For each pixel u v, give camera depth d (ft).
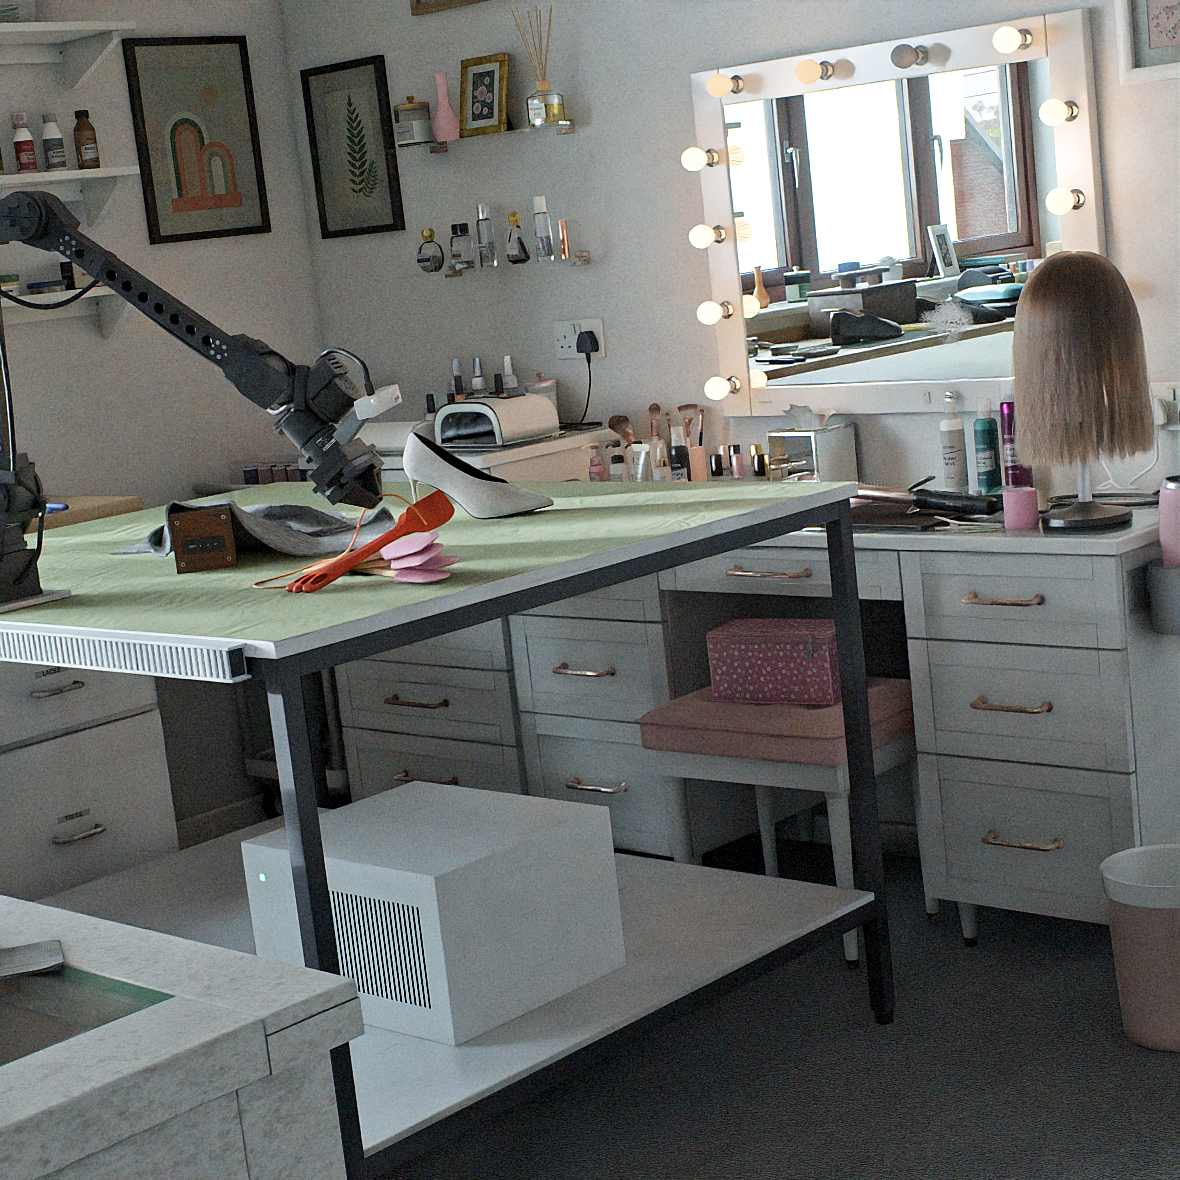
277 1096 4.218
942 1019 11.843
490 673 15.101
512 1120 11.144
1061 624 11.839
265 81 17.374
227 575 10.588
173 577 10.724
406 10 16.488
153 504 16.752
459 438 15.464
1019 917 13.318
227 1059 4.067
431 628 9.308
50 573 11.365
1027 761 12.162
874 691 12.978
